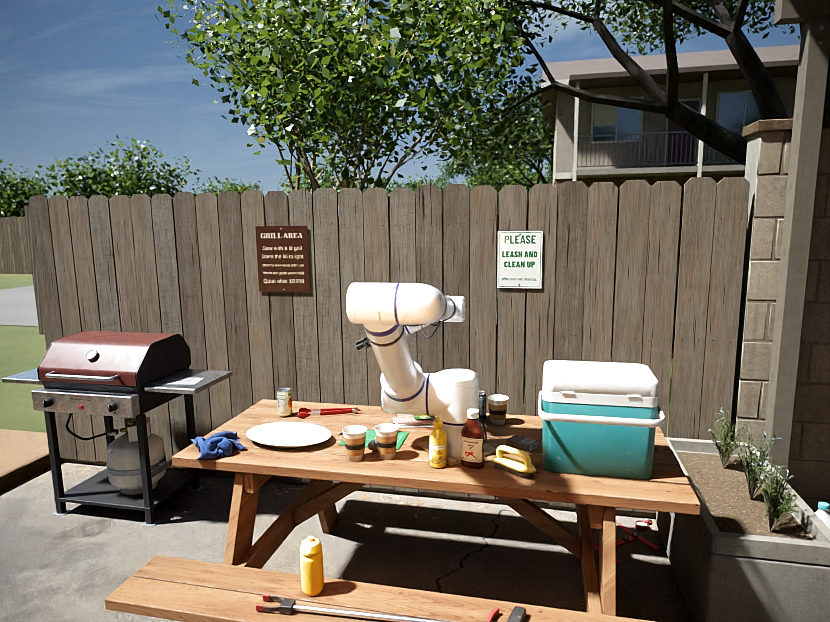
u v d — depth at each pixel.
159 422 3.720
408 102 3.898
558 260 2.994
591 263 2.958
